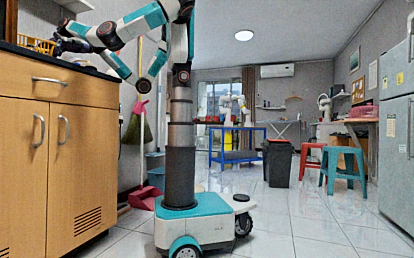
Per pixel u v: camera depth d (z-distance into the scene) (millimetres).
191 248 883
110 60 1157
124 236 1152
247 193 1950
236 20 3299
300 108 5211
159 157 2201
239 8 2966
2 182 675
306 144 2457
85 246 1031
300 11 3013
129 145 1700
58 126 846
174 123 1016
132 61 1768
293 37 3874
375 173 2237
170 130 1031
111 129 1118
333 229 1278
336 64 4779
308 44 4181
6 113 682
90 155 994
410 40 1106
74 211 919
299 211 1547
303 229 1271
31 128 752
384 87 1441
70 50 1020
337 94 4161
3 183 677
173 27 963
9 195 693
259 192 1987
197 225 940
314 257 996
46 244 808
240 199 1126
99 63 1439
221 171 2904
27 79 738
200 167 3164
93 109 1006
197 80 6202
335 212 1541
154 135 2104
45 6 1100
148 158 2011
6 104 682
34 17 1051
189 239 897
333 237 1183
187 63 1027
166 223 903
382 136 1459
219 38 3978
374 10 2899
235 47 4409
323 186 2238
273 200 1773
